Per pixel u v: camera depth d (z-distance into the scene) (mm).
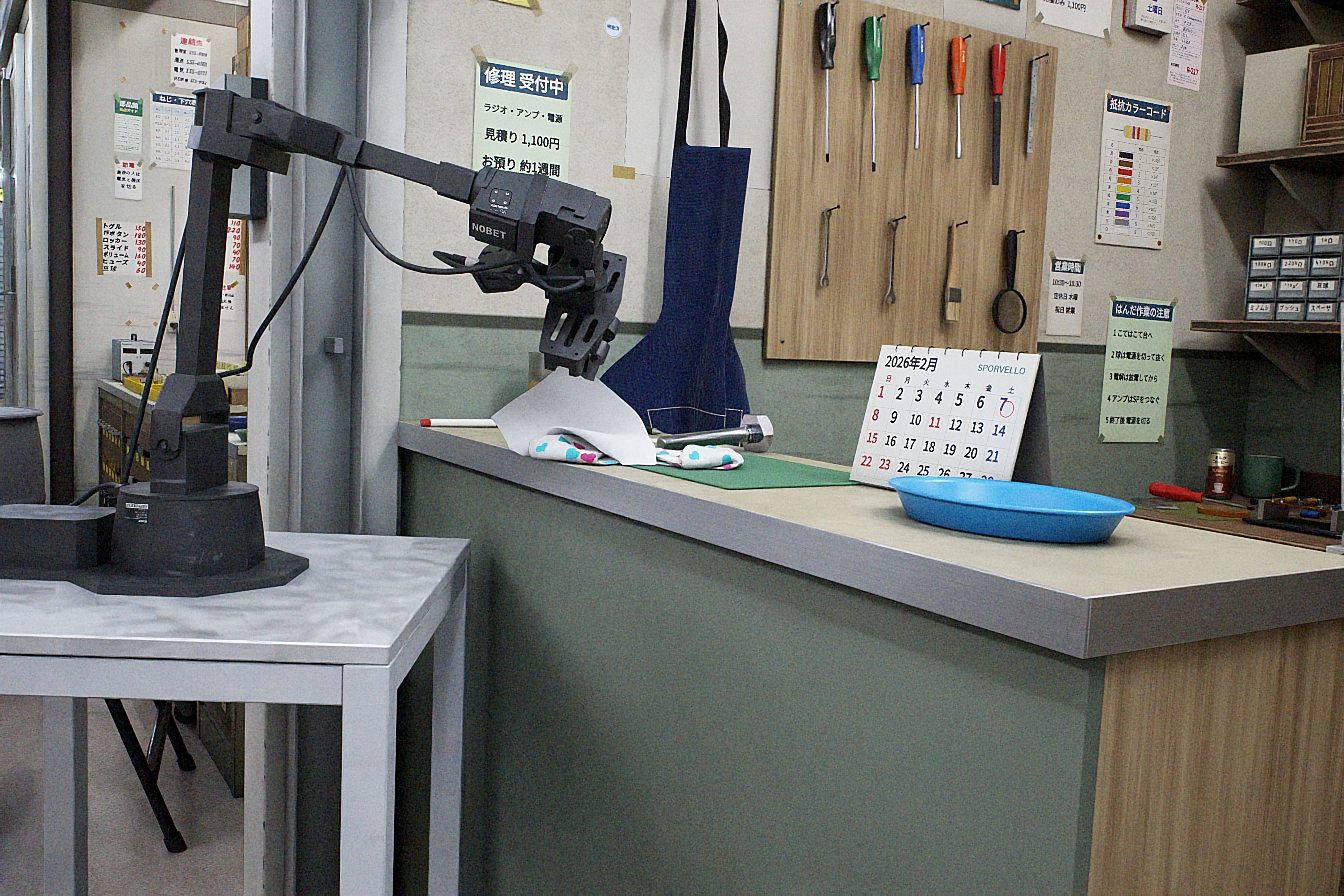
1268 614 736
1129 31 2340
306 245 1516
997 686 719
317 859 1608
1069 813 674
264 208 1503
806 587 877
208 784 2668
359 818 923
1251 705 749
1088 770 670
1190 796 724
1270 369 2630
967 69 2105
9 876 2197
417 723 1603
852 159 1990
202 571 1080
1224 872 752
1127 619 663
